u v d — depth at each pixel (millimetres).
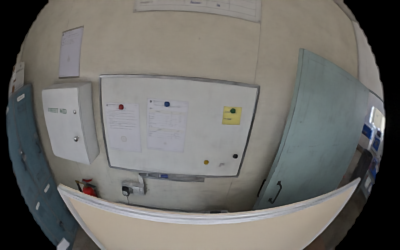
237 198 1153
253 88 837
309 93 655
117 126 879
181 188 1081
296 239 562
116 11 655
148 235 432
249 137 936
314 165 831
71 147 767
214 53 779
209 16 705
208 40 753
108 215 394
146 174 971
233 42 760
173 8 676
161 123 885
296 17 691
